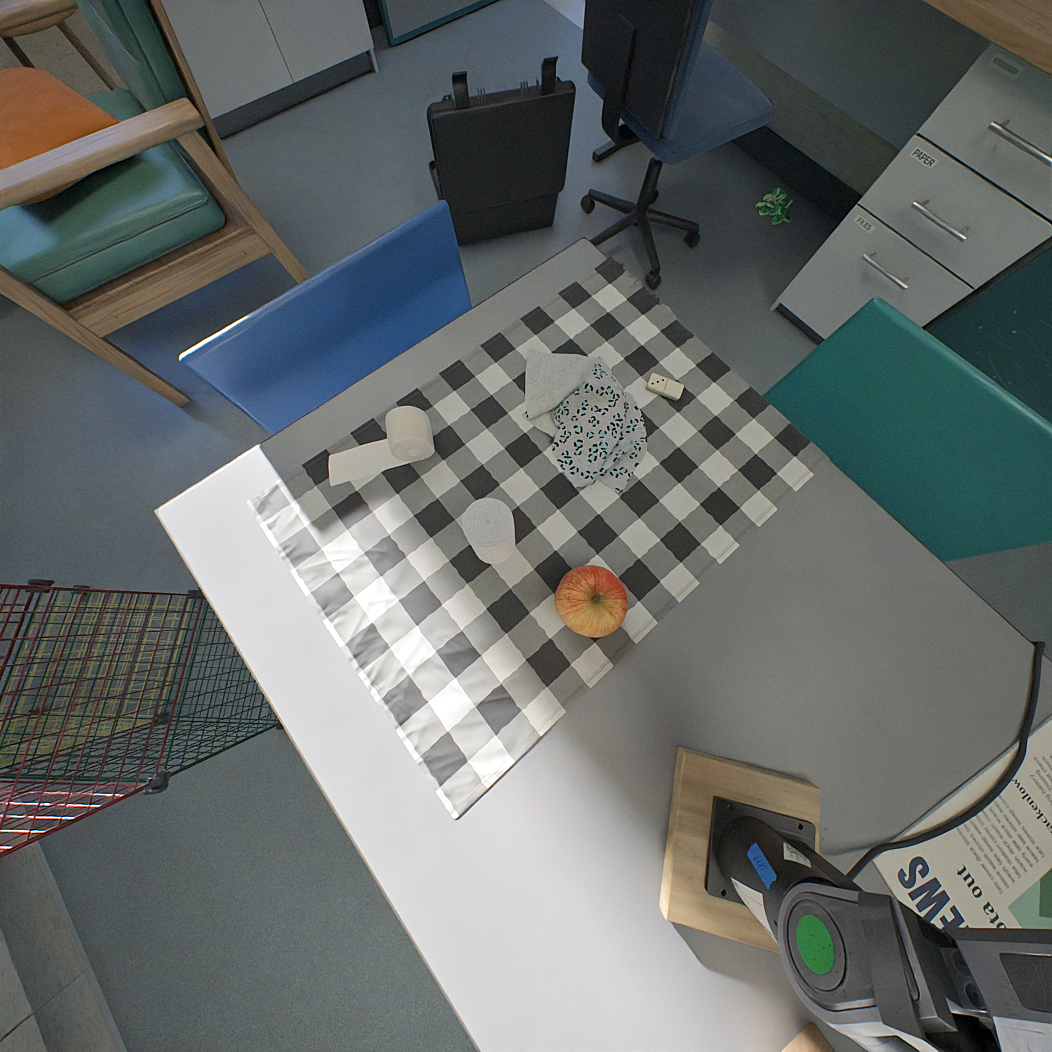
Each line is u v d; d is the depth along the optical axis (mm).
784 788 343
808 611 403
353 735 359
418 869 332
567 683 376
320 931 891
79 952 861
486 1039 303
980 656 396
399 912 324
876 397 493
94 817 939
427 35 1826
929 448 483
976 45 1030
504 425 452
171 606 1062
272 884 912
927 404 459
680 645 390
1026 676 391
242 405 462
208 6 1305
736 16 1353
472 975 314
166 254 974
